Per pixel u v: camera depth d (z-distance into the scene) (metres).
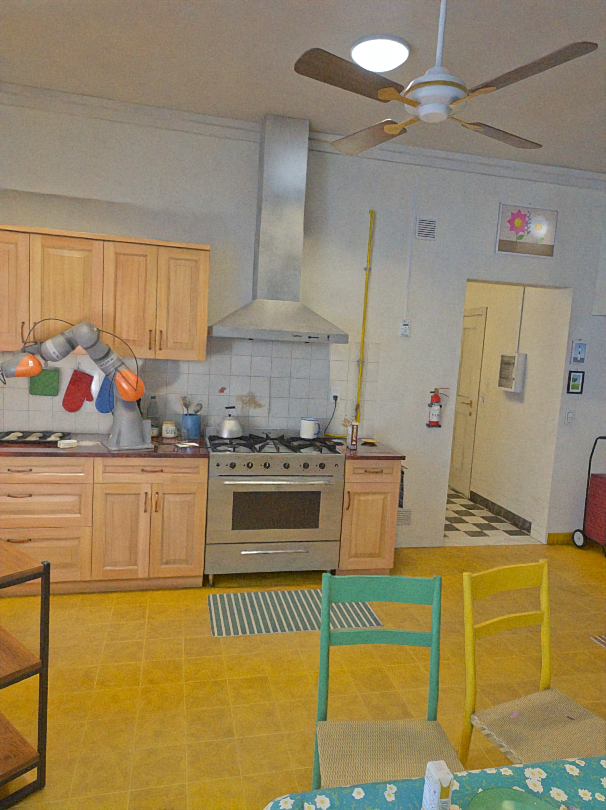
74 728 2.318
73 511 3.367
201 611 3.331
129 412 3.508
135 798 1.995
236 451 3.654
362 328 4.239
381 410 4.395
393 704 2.587
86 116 3.656
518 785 1.158
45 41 2.957
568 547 4.839
